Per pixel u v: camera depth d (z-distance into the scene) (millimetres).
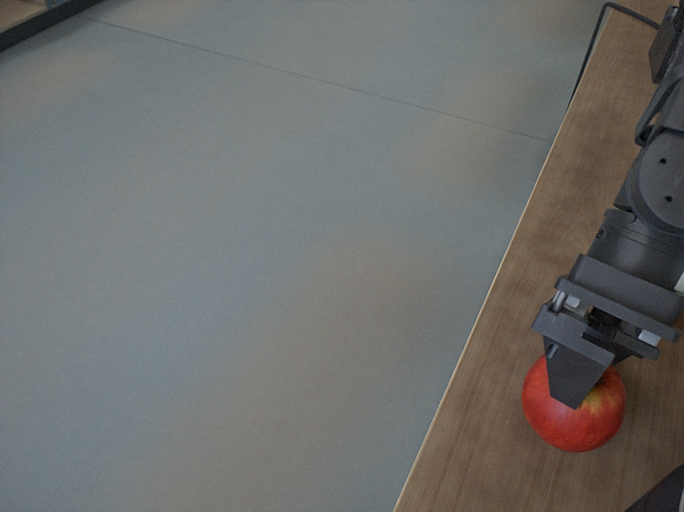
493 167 2019
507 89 2401
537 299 456
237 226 1812
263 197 1913
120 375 1426
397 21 2889
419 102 2334
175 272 1674
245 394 1385
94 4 3065
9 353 1476
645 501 281
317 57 2621
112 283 1645
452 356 1457
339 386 1398
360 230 1794
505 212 1848
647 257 317
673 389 397
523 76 2478
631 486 350
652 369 409
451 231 1787
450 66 2548
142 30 2843
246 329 1524
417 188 1939
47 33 2828
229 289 1625
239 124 2230
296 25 2867
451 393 396
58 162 2064
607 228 338
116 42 2750
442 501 344
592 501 344
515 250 495
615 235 327
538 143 2120
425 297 1597
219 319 1549
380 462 1261
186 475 1245
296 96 2377
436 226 1804
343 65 2564
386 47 2686
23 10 2748
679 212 264
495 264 1684
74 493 1219
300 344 1488
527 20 2883
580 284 320
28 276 1668
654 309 303
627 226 325
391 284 1632
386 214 1846
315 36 2776
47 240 1775
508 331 434
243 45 2715
